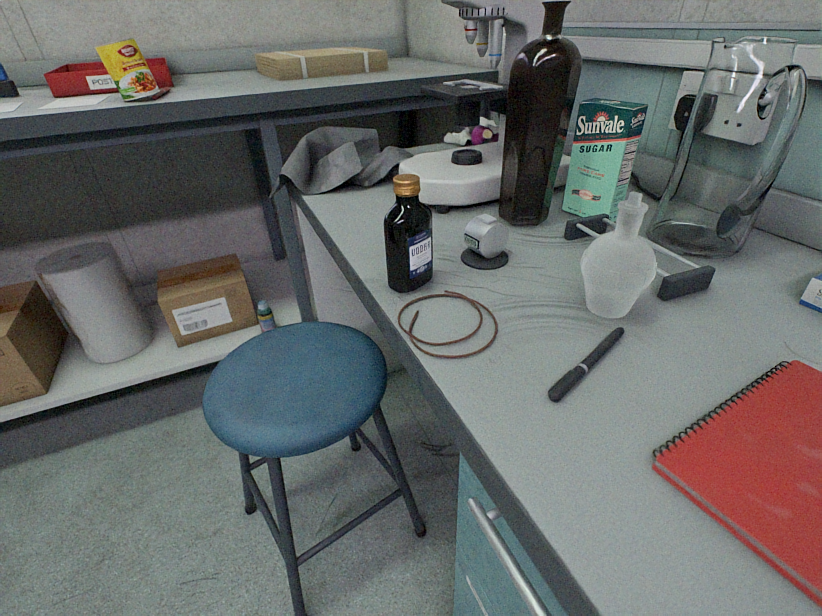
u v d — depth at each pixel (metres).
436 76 1.106
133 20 1.277
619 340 0.462
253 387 0.754
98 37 1.264
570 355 0.445
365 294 0.577
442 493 1.127
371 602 0.923
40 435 1.334
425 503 1.106
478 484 0.488
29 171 1.350
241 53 1.408
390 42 1.575
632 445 0.352
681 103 0.693
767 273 0.564
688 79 0.696
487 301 0.533
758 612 0.253
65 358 1.289
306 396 0.732
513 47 0.762
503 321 0.497
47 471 1.225
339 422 0.696
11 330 1.083
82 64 1.244
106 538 1.059
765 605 0.256
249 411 0.710
